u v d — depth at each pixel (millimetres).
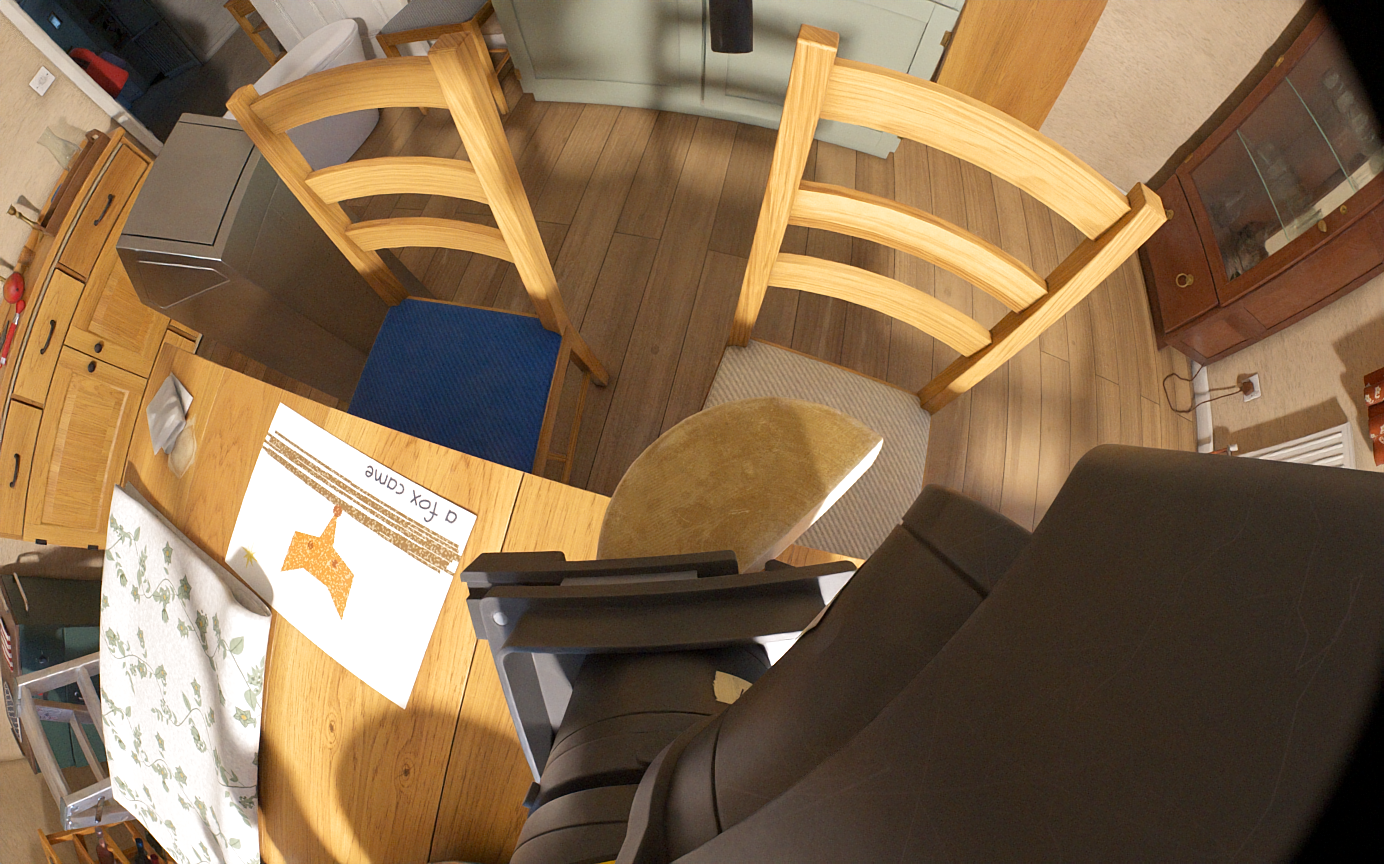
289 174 479
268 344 814
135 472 454
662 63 1184
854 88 301
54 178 663
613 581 130
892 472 653
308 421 436
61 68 474
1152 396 1024
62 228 620
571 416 1194
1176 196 853
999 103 1091
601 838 50
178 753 333
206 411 459
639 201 1342
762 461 185
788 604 106
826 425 187
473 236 598
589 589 121
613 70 1252
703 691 84
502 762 338
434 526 395
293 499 415
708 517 178
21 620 535
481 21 1139
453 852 312
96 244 770
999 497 1032
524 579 137
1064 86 952
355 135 1506
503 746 342
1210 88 500
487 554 153
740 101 1245
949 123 296
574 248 1319
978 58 991
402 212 1434
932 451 1085
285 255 670
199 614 378
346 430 429
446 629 373
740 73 1146
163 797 311
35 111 458
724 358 736
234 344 784
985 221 1237
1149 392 1029
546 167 1414
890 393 687
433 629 373
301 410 441
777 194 428
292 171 478
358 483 413
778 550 180
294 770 339
